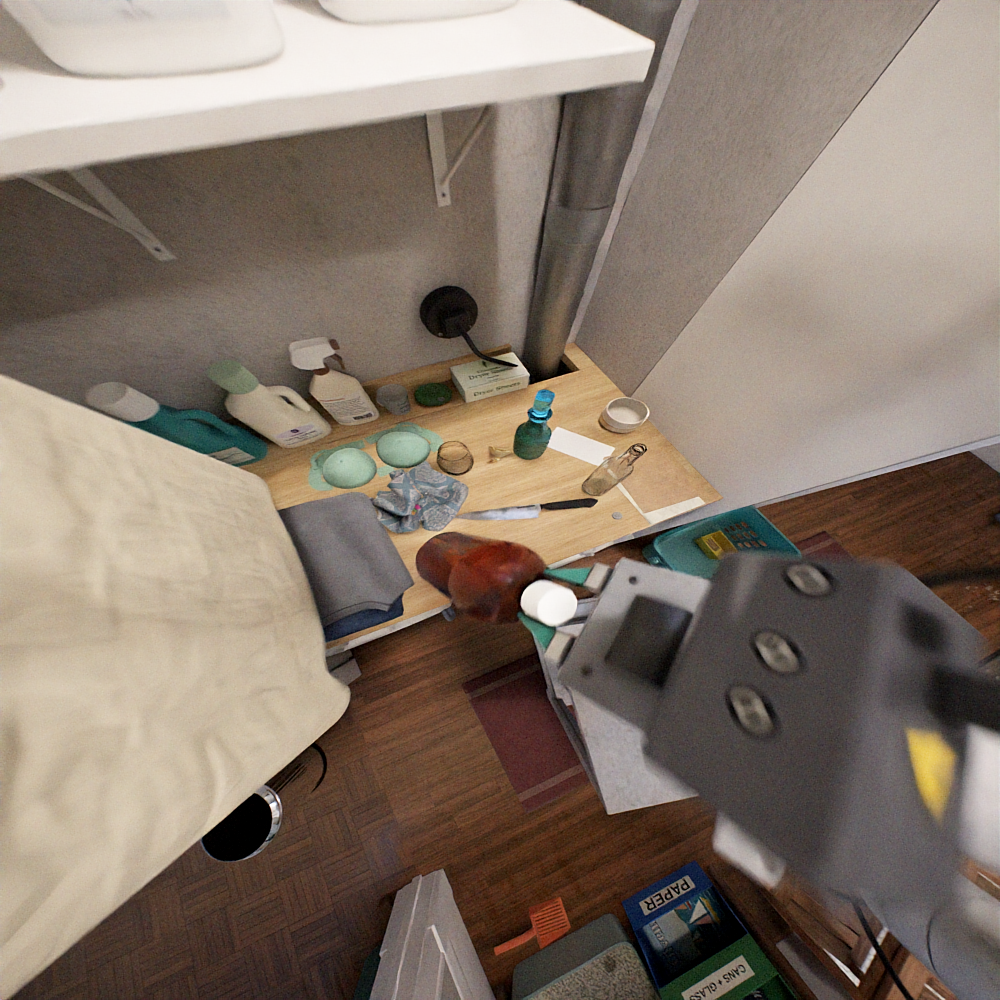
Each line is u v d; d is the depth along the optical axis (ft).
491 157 1.518
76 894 0.474
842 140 1.155
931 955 0.838
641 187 1.832
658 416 2.661
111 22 0.616
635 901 3.652
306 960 3.499
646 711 0.530
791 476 1.959
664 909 3.477
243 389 1.931
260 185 1.331
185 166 1.211
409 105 0.746
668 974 3.469
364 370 2.495
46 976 3.431
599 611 0.666
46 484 0.723
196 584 0.945
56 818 0.494
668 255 1.901
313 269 1.698
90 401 1.703
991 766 0.334
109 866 0.514
